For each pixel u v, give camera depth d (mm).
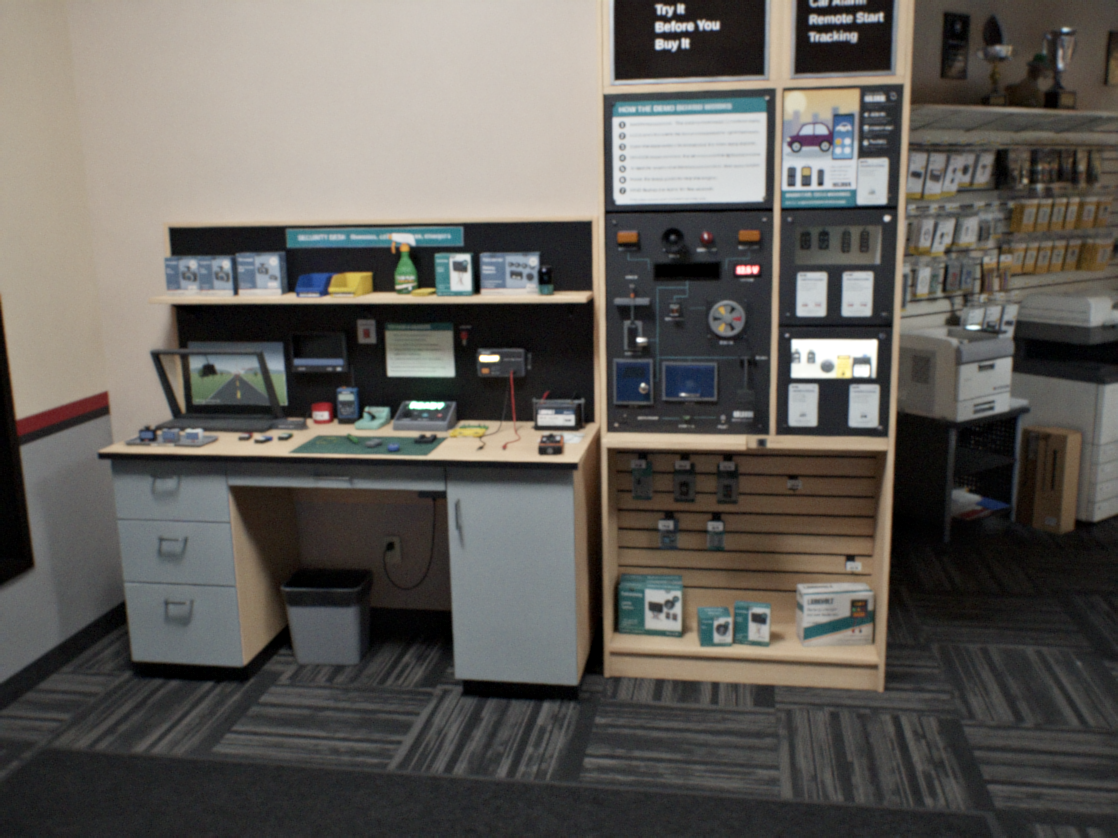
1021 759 3373
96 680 4059
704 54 3497
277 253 4058
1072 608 4549
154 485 3850
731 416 3725
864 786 3240
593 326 4032
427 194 4066
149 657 4001
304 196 4145
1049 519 5535
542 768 3378
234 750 3526
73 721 3744
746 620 3937
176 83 4135
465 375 4153
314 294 3991
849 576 4072
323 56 4022
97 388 4380
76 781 3349
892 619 4473
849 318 3592
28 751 3547
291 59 4044
